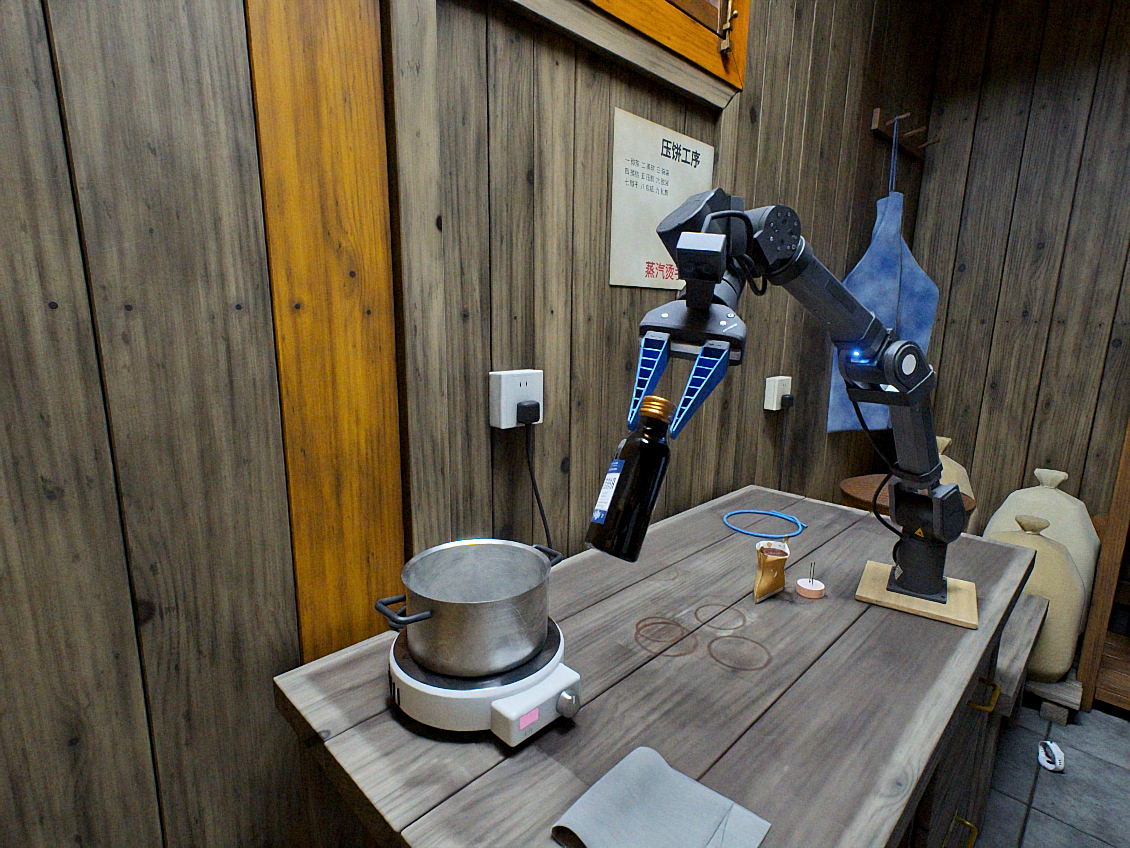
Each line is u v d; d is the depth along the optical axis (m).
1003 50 2.057
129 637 0.620
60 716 0.589
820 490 2.010
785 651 0.768
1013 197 2.086
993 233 2.137
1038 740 1.652
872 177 1.919
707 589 0.940
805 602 0.904
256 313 0.660
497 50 0.835
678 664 0.736
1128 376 1.942
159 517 0.623
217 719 0.696
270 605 0.720
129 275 0.575
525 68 0.873
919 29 2.016
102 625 0.602
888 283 1.894
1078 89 1.940
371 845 0.884
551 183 0.943
